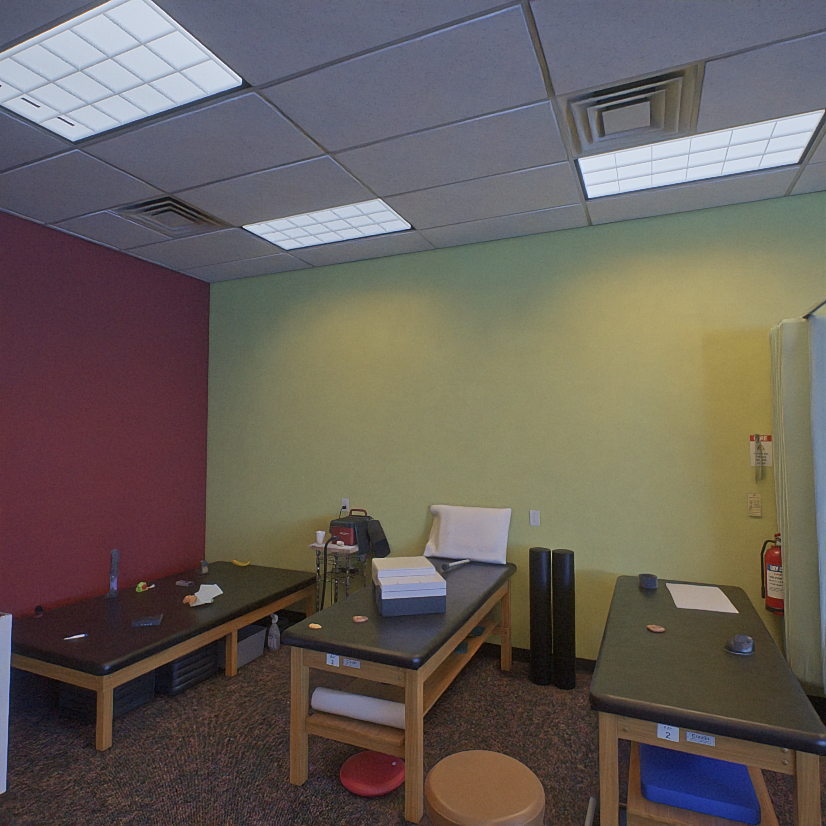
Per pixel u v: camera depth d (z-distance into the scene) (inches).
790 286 136.95
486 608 134.53
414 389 178.47
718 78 92.01
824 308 133.86
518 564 162.07
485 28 80.73
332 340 192.36
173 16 78.87
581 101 98.33
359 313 188.29
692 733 75.75
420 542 175.31
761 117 103.31
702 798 77.73
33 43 84.75
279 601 167.84
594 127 106.55
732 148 119.98
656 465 147.83
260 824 93.36
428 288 177.94
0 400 146.58
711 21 79.29
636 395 150.65
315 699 105.56
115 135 110.08
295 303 199.65
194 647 136.61
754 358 139.49
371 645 96.76
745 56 86.66
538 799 67.69
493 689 142.88
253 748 115.96
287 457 198.21
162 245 173.52
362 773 103.81
